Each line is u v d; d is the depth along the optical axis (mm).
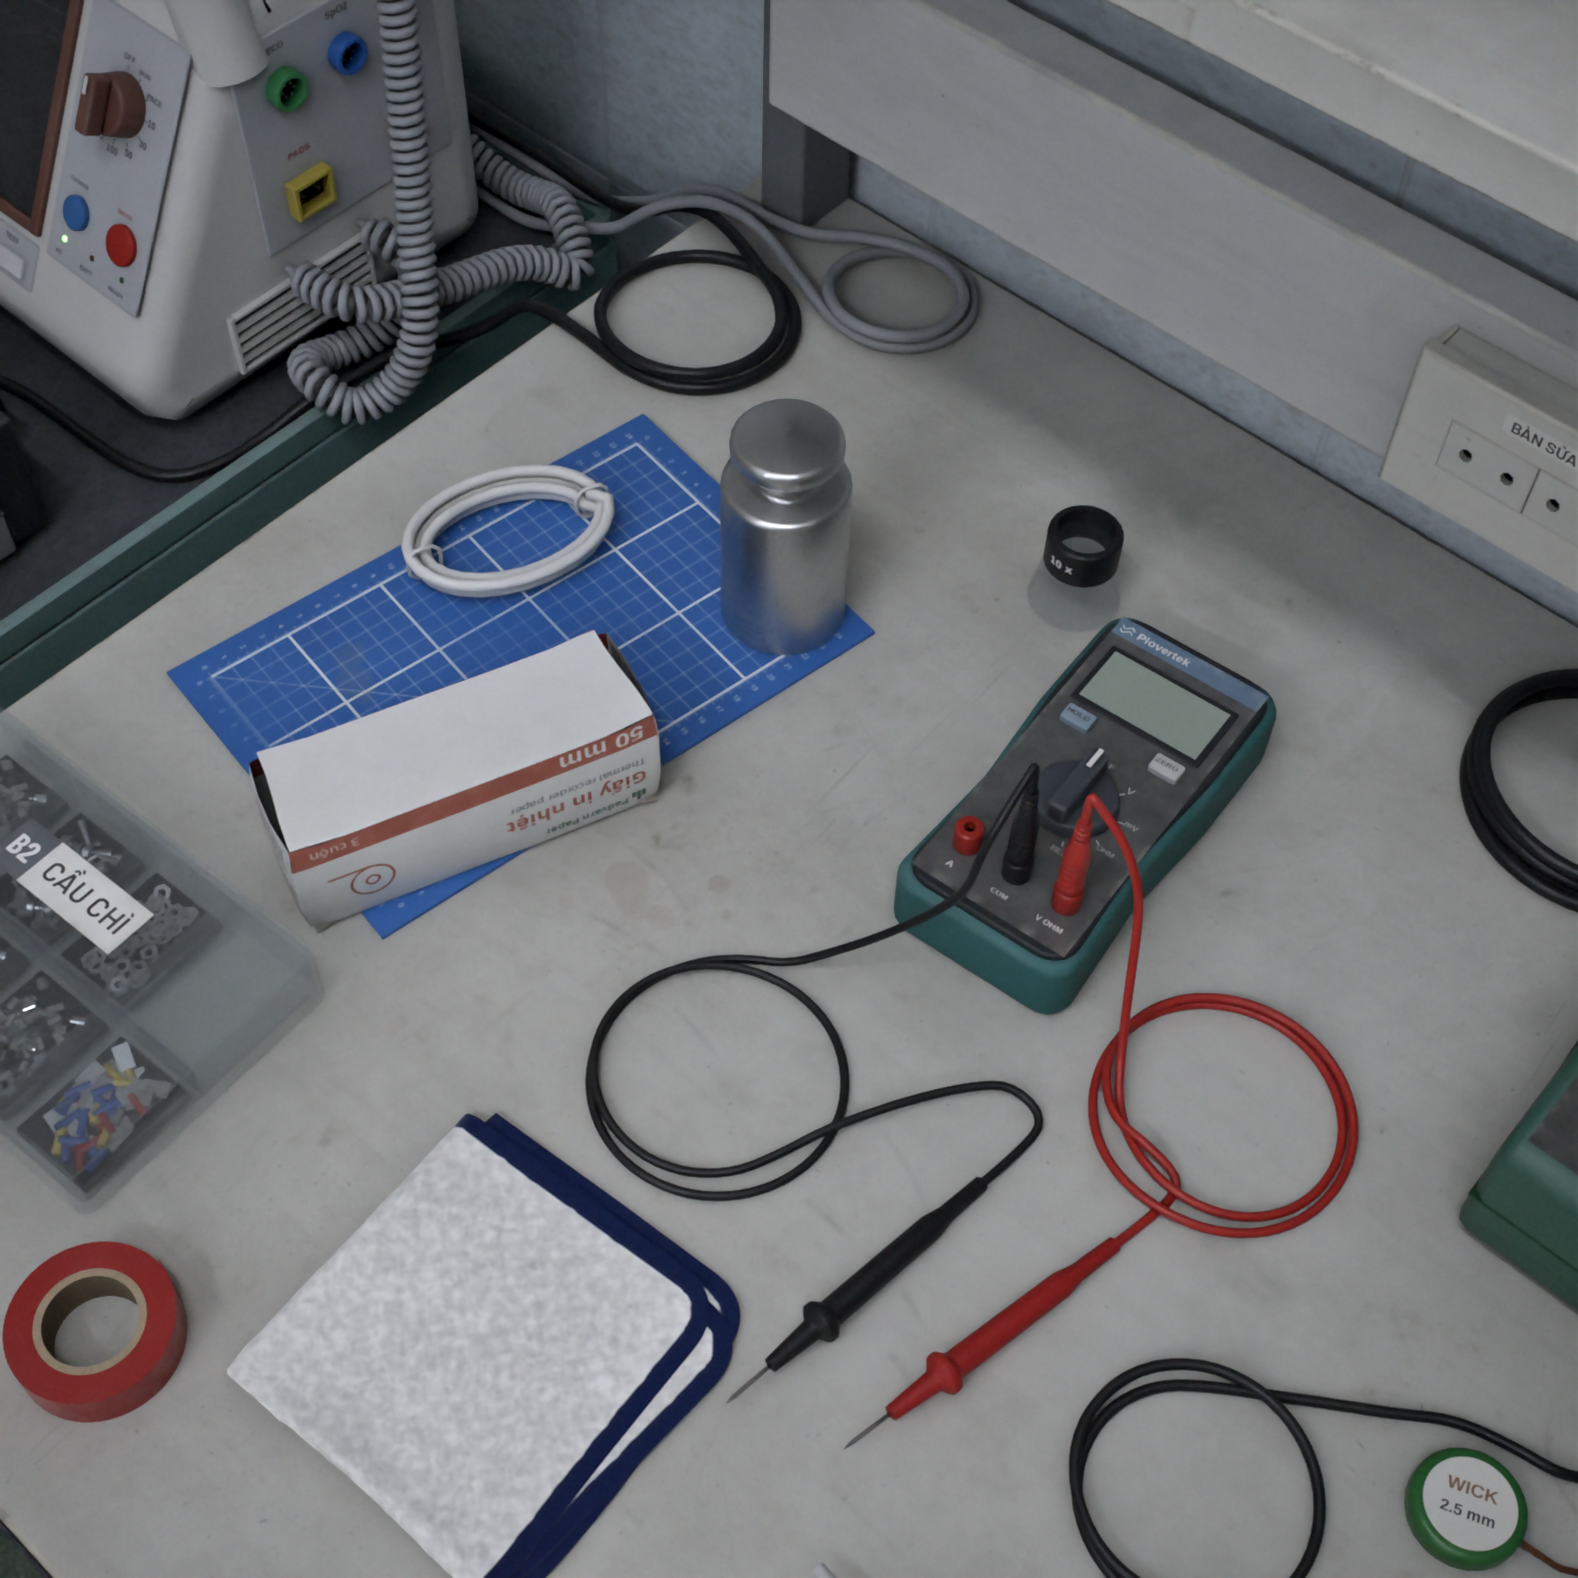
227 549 1154
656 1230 827
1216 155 898
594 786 915
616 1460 774
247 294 1119
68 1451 776
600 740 893
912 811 946
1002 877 879
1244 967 903
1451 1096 870
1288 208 885
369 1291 807
